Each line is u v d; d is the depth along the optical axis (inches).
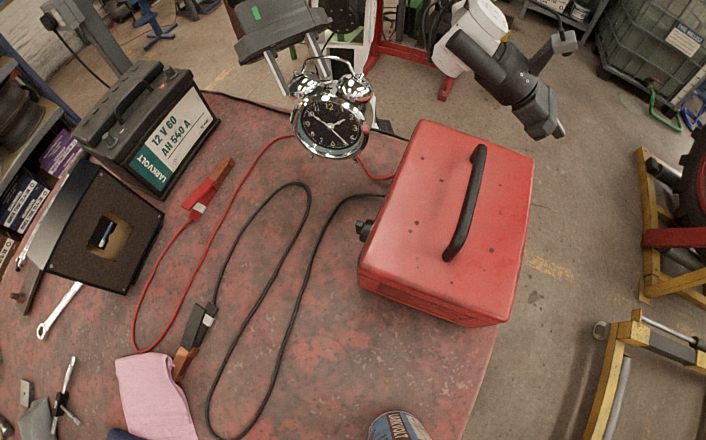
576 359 42.57
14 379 13.49
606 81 78.51
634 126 68.59
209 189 20.06
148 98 17.32
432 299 12.00
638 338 33.51
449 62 15.20
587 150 63.95
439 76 76.41
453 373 14.93
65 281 17.84
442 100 71.27
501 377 42.84
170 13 113.66
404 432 10.19
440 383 14.73
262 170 21.63
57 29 16.43
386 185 20.60
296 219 19.68
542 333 45.56
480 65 13.39
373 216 19.57
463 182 13.73
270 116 24.21
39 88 46.12
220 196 20.77
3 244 42.39
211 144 23.18
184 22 105.17
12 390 13.00
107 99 16.54
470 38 12.79
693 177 44.56
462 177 13.86
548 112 15.22
